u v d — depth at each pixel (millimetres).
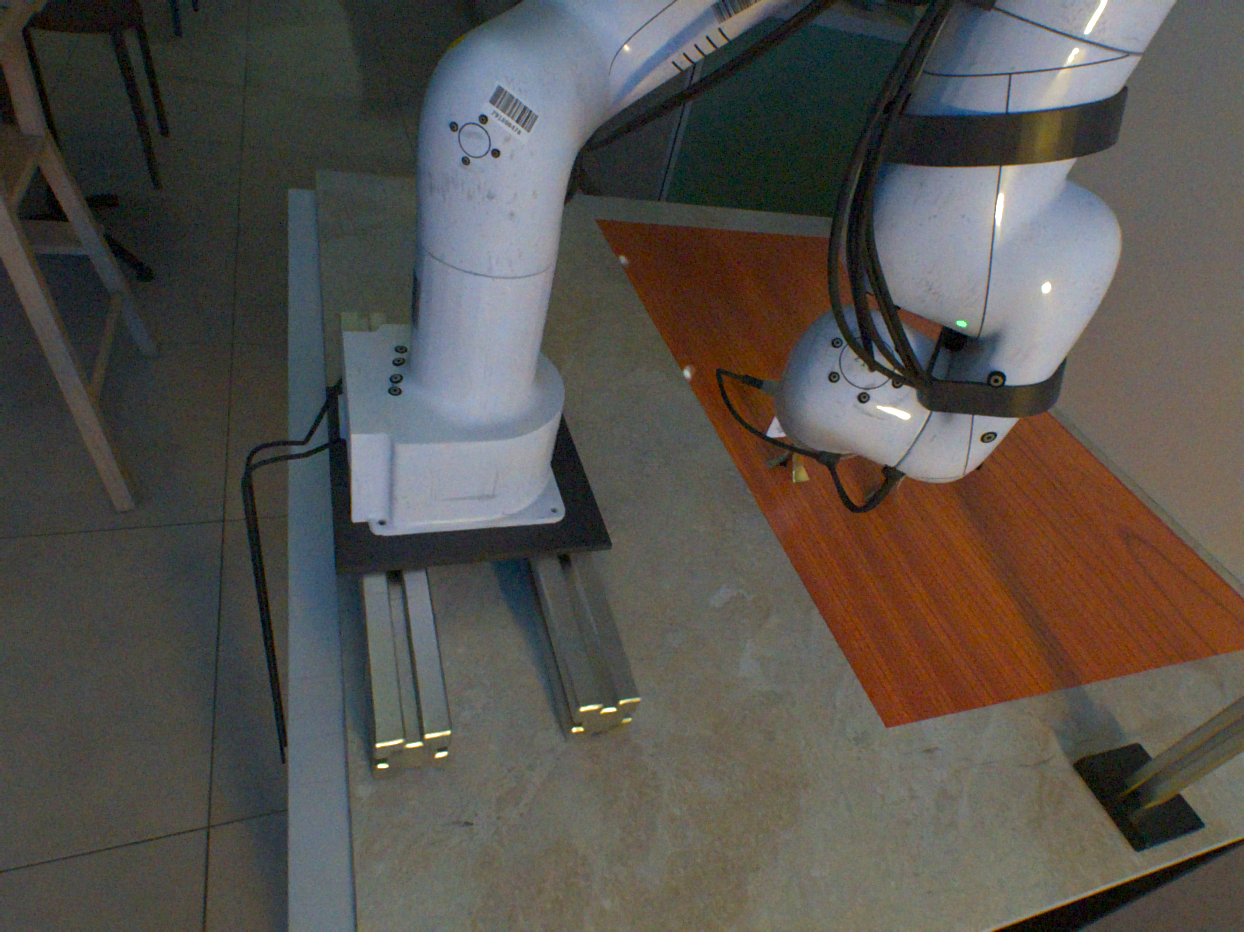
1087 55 291
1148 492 810
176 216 2251
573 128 378
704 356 811
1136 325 815
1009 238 335
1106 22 283
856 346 307
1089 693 580
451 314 419
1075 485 792
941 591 625
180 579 1375
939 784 491
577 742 455
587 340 783
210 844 1078
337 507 486
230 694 1242
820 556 623
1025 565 676
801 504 666
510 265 401
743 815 445
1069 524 738
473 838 402
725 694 504
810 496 678
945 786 491
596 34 424
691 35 431
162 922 1000
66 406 1614
